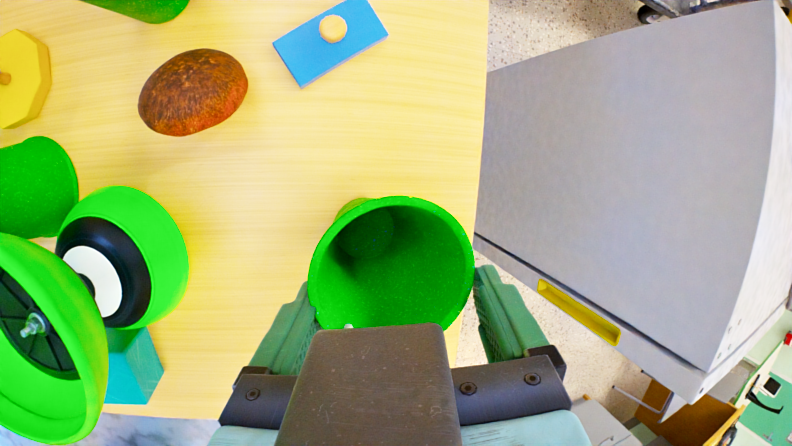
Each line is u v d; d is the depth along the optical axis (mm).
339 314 163
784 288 318
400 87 225
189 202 205
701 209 259
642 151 330
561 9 954
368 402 50
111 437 275
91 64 155
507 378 76
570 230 479
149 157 188
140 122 180
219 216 214
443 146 246
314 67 194
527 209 591
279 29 191
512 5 908
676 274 295
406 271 213
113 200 167
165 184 197
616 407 1855
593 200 424
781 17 144
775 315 338
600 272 419
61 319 81
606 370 1630
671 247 301
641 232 344
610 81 358
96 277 146
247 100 199
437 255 186
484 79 240
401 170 242
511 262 660
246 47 188
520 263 628
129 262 161
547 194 528
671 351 308
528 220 590
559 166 490
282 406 74
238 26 182
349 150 228
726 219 231
